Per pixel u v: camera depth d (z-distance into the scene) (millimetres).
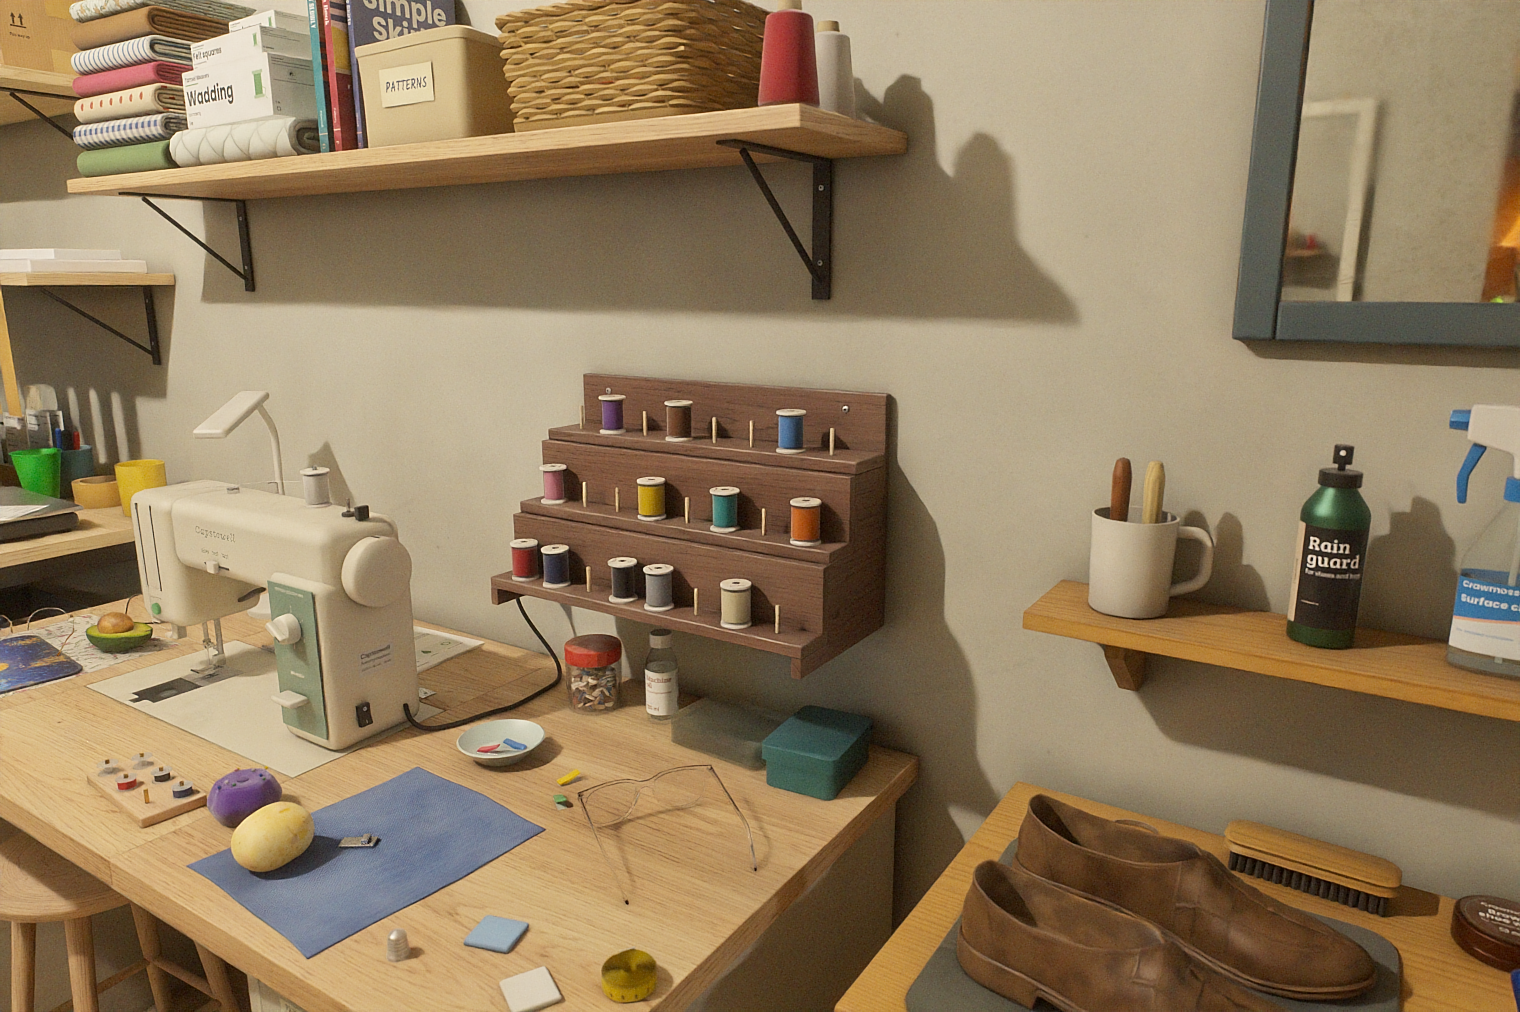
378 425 1600
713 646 1310
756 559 1061
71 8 1487
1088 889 841
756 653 1274
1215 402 929
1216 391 927
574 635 1447
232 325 1768
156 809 1025
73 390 2133
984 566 1084
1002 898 805
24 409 2277
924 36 1011
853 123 940
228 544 1218
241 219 1683
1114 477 923
